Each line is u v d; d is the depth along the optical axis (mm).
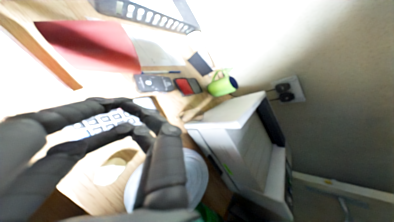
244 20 403
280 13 341
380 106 325
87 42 138
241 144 232
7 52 135
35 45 159
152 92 255
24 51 141
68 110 58
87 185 159
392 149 359
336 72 340
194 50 411
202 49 401
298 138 526
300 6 311
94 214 157
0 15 145
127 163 182
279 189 245
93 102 72
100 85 200
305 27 327
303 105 440
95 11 226
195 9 482
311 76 378
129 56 169
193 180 229
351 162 450
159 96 278
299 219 651
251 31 408
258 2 356
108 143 86
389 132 343
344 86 346
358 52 296
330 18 293
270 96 496
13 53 135
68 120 57
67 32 128
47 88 157
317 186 447
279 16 346
